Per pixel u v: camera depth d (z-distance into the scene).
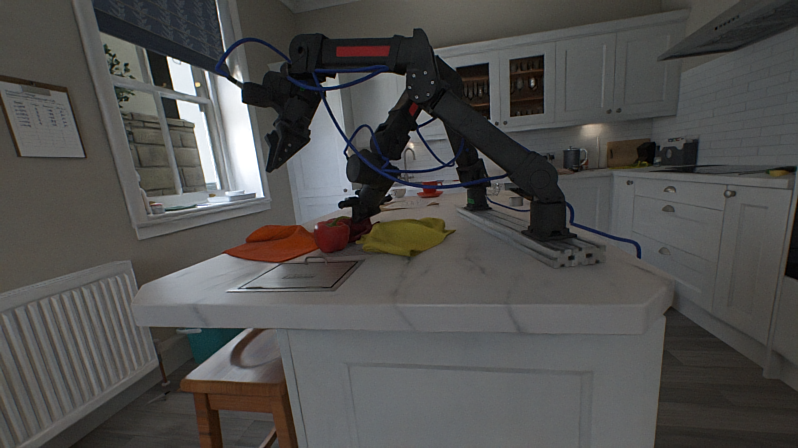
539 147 3.187
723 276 1.527
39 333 1.143
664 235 1.957
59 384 1.189
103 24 1.584
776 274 1.267
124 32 1.683
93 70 1.442
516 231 0.599
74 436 1.308
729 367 1.418
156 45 1.861
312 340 0.477
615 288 0.380
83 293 1.283
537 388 0.436
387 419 0.494
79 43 1.411
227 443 1.240
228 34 2.408
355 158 0.623
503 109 2.865
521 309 0.360
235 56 2.436
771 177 1.287
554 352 0.411
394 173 0.675
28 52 1.240
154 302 0.468
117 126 1.541
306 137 0.549
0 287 1.134
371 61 0.539
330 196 3.048
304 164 3.034
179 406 1.473
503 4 2.980
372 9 3.198
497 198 1.377
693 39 1.807
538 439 0.453
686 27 2.485
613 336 0.392
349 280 0.490
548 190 0.495
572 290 0.385
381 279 0.482
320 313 0.411
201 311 0.446
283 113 0.567
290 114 0.567
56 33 1.331
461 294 0.401
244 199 2.429
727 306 1.514
